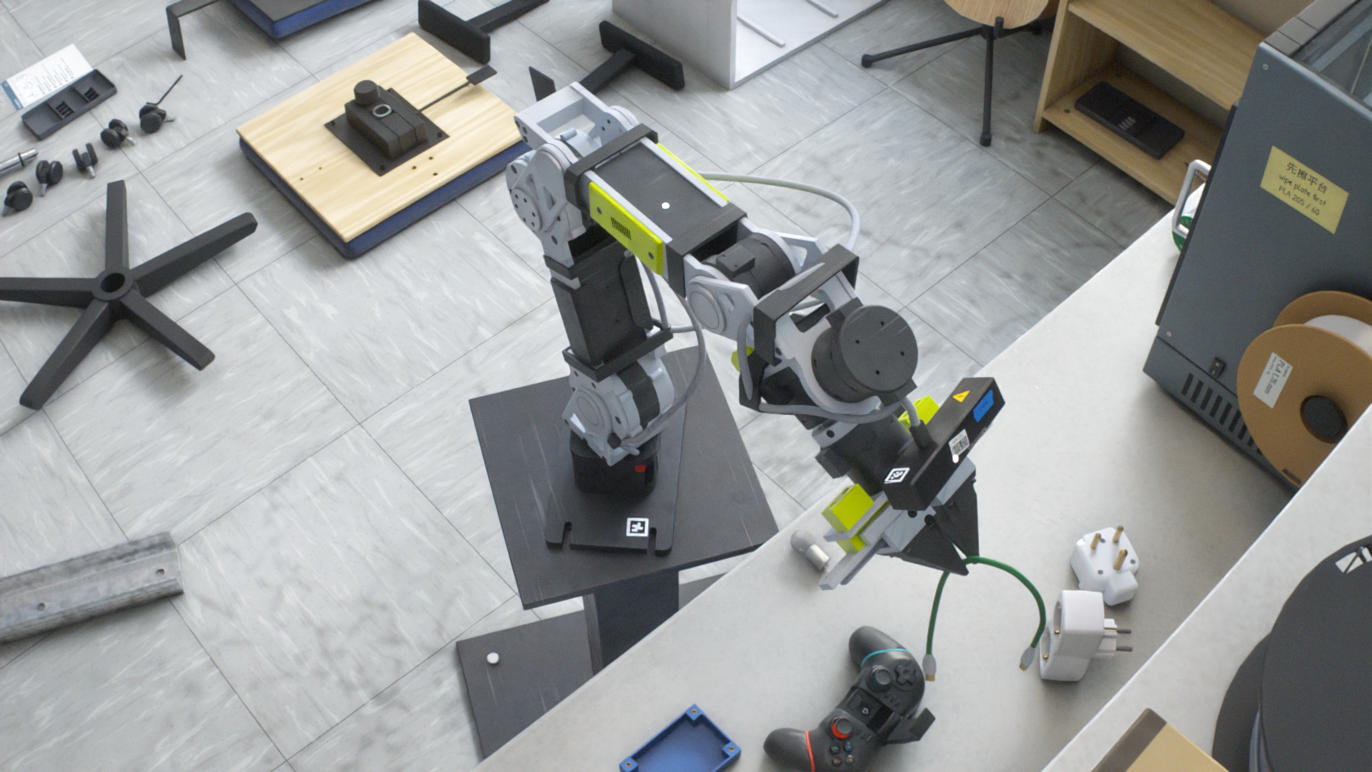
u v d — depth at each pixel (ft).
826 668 4.160
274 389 7.915
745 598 4.314
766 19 9.954
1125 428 4.710
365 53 9.845
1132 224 8.735
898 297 8.331
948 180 8.968
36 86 9.770
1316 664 1.750
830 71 9.659
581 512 4.599
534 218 3.809
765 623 4.258
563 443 4.773
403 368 8.007
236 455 7.623
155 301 8.355
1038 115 9.161
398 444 7.671
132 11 10.320
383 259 8.546
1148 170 8.747
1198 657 2.001
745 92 9.511
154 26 10.173
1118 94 9.180
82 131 9.408
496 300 8.326
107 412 7.814
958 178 8.981
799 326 3.302
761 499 4.668
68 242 8.700
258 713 6.644
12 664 6.764
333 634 6.930
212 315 8.276
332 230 8.488
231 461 7.598
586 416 4.334
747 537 4.576
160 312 8.027
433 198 8.684
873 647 4.076
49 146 9.321
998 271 8.467
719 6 9.034
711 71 9.553
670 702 4.094
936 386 7.911
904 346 3.087
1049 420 4.733
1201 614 2.047
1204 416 4.668
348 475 7.542
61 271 8.535
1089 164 9.086
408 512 7.394
